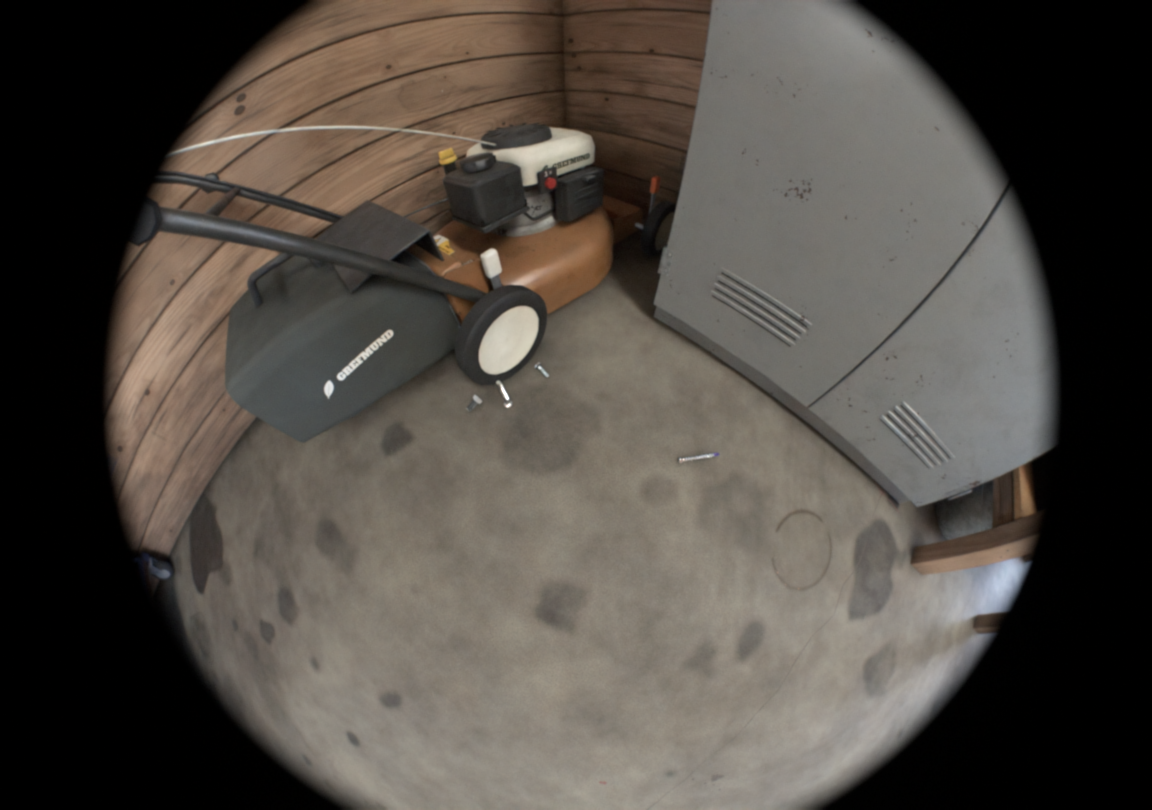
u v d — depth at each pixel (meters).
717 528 0.448
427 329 0.438
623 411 0.560
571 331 0.659
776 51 0.144
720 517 0.457
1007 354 0.124
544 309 0.539
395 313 0.369
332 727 0.208
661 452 0.519
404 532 0.441
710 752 0.237
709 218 0.389
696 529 0.449
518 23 0.402
